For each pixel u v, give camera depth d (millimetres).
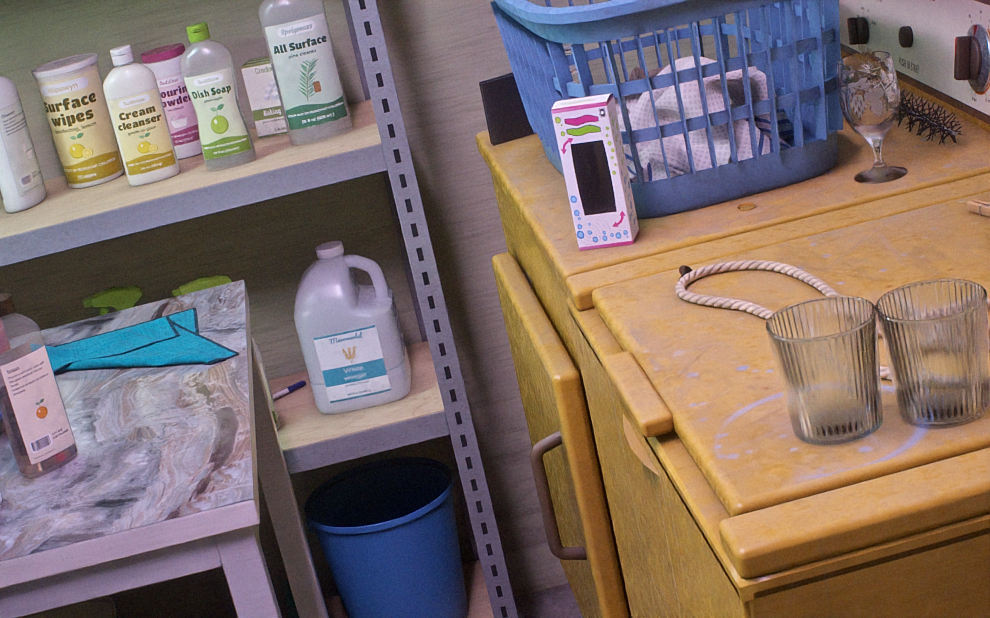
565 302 2012
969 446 1287
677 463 1420
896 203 1850
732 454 1355
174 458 1853
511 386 3028
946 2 2118
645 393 1506
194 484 1775
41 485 1859
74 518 1755
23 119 2606
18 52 2729
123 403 2051
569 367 2030
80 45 2741
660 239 1902
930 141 2039
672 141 2046
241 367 2084
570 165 1888
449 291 2959
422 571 2794
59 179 2761
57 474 1880
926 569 1237
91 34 2738
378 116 2497
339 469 3029
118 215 2488
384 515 2987
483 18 2823
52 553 1696
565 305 2020
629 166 2110
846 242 1761
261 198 2511
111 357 2187
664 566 1594
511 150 2408
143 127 2558
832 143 2001
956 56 2026
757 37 2298
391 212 2901
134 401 2050
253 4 2762
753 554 1213
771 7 2209
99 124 2638
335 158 2509
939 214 1782
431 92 2849
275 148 2626
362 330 2676
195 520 1709
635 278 1806
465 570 3074
